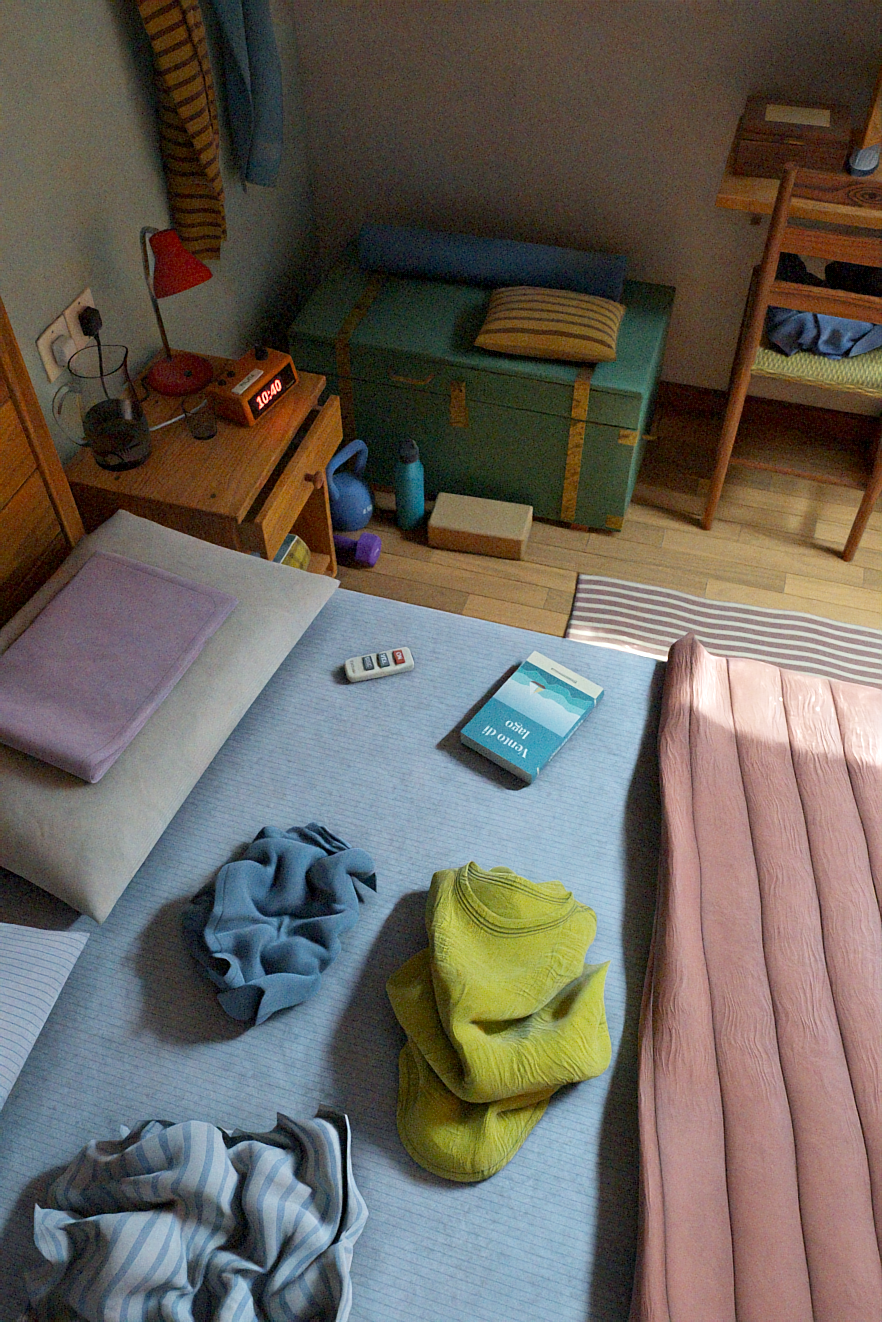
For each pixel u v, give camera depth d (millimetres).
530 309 2276
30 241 1712
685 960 1302
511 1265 1135
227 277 2385
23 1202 1179
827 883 1397
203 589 1590
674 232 2524
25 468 1751
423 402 2426
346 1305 1023
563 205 2556
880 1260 1120
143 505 1894
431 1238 1152
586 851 1451
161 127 1963
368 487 2541
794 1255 1123
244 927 1327
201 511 1847
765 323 2334
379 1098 1242
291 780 1529
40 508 1816
